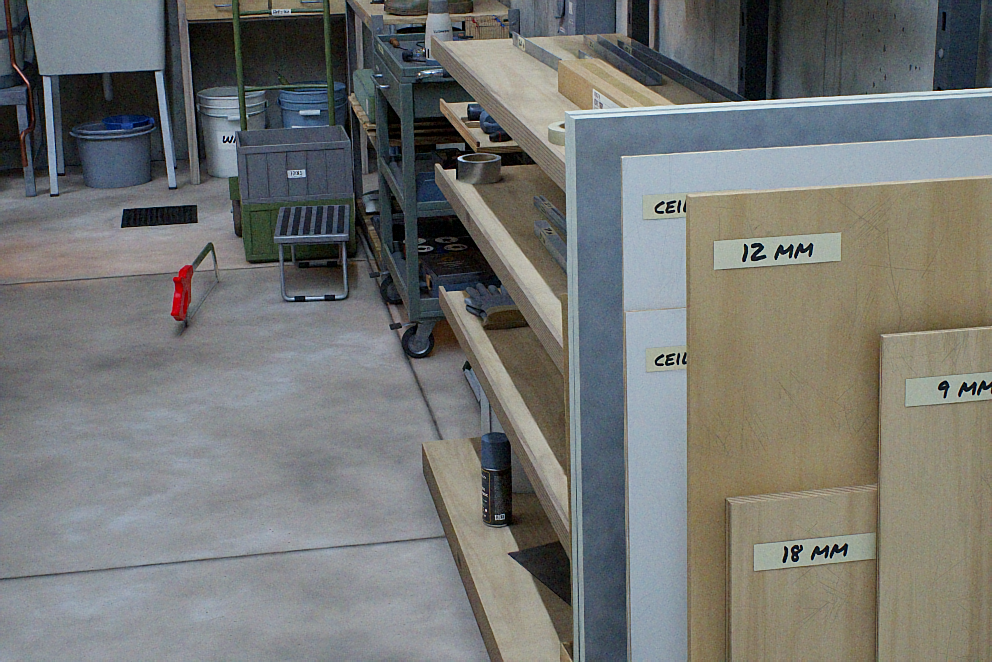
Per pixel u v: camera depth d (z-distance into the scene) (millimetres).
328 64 6074
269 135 6095
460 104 4486
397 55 4951
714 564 1411
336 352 4984
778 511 1390
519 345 3554
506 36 5025
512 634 3131
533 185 3681
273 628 3342
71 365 4920
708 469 1389
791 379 1382
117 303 5514
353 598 3459
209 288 5583
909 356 1370
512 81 3227
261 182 5851
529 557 3438
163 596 3486
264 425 4419
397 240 5569
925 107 1815
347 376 4777
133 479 4087
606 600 1895
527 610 3221
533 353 3502
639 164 1573
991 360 1384
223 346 5060
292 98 7267
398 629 3327
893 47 2491
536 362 3446
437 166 3814
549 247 3138
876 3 2541
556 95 3069
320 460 4179
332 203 5919
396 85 4678
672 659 1694
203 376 4802
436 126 5515
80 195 7027
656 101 2661
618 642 1911
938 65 2197
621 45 3566
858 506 1402
